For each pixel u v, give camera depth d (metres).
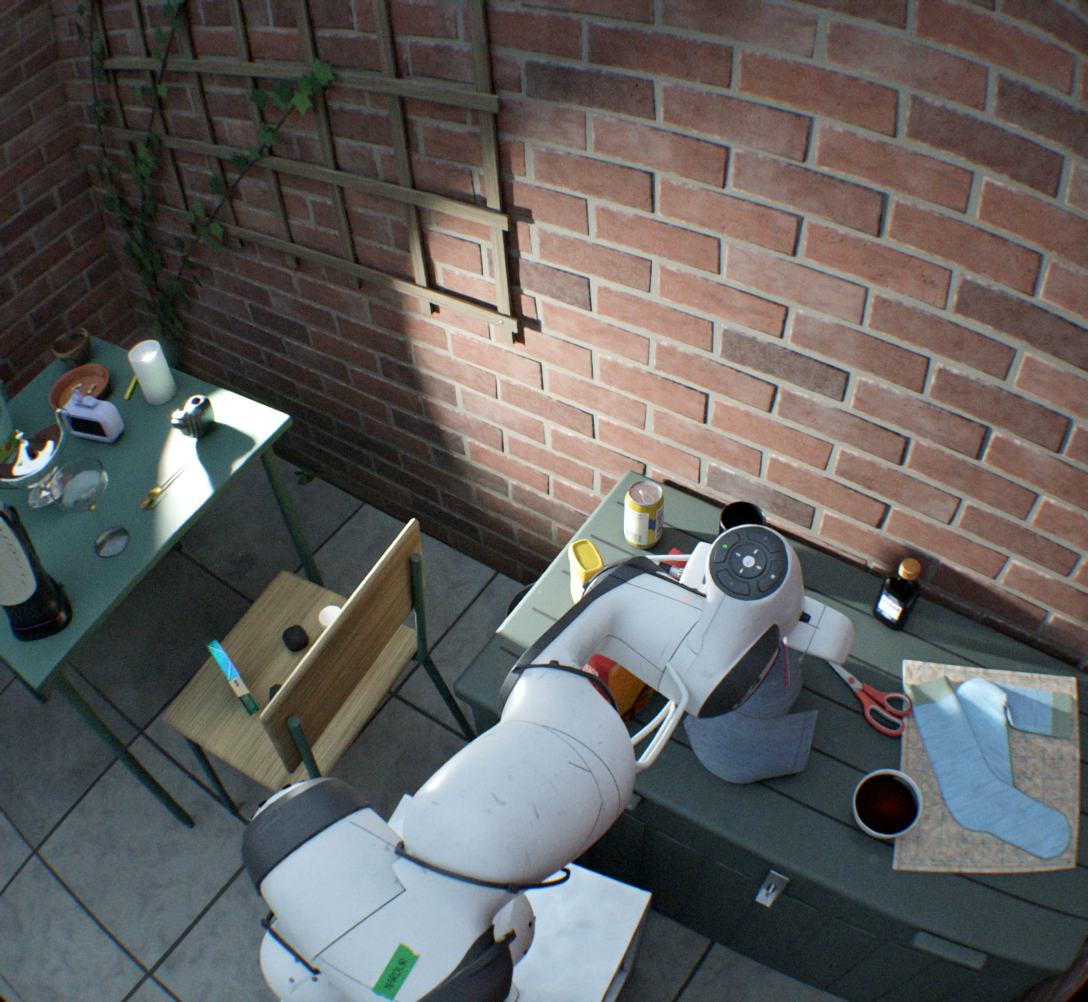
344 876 0.521
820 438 1.375
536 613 1.445
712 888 1.357
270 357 2.241
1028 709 1.229
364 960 0.498
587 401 1.646
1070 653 1.313
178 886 1.712
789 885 1.191
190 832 1.806
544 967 1.096
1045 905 1.002
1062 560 1.213
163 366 1.648
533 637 1.414
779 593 0.738
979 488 1.238
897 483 1.333
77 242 2.267
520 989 1.075
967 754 1.186
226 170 1.811
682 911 1.529
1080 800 1.113
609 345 1.516
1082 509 1.134
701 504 1.582
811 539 1.534
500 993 0.514
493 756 0.559
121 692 2.065
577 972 1.088
